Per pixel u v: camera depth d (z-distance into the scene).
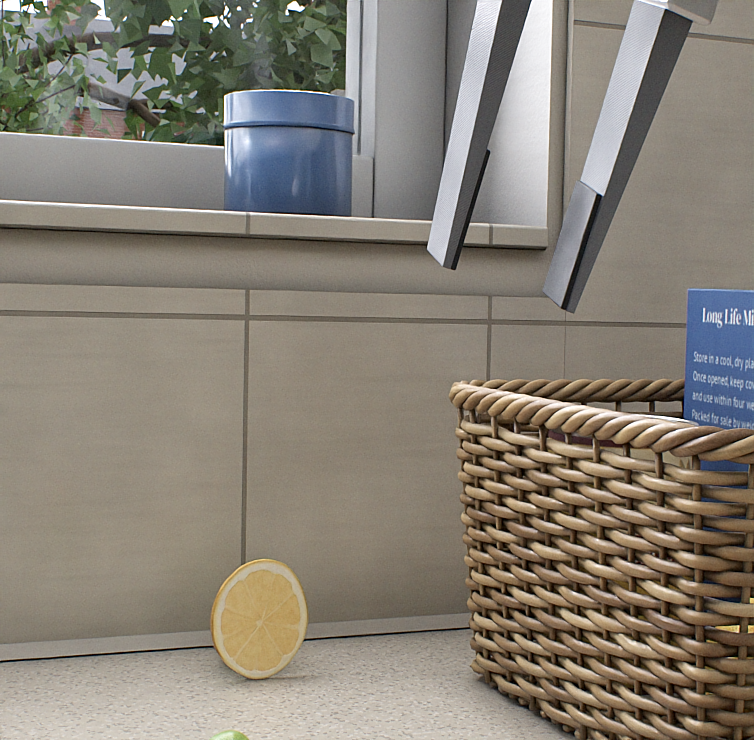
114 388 0.736
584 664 0.647
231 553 0.765
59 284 0.731
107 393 0.735
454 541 0.815
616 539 0.568
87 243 0.736
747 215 0.879
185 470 0.753
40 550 0.726
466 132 0.408
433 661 0.744
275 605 0.702
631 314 0.851
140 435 0.743
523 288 0.833
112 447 0.737
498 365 0.819
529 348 0.826
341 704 0.664
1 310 0.712
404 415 0.799
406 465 0.801
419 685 0.699
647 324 0.856
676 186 0.858
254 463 0.767
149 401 0.743
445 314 0.805
